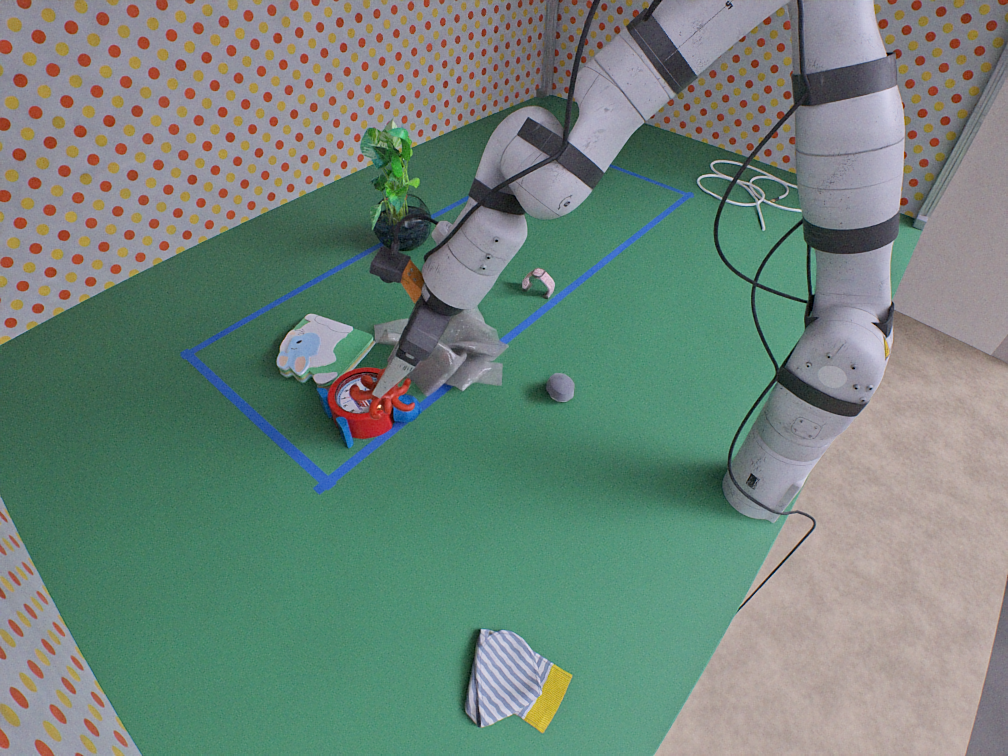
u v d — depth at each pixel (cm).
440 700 58.8
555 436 84.8
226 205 122.0
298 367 90.7
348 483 78.2
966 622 132.3
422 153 154.5
